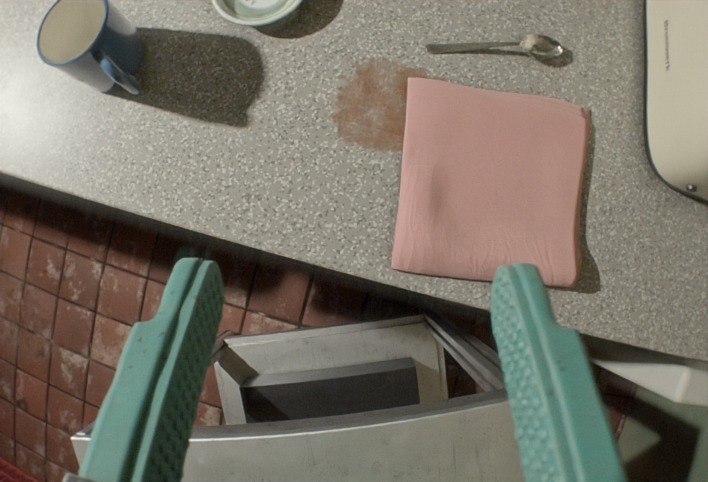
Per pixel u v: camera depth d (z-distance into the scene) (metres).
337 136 0.431
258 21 0.407
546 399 0.091
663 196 0.438
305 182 0.431
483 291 0.433
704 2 0.310
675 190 0.438
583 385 0.092
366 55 0.432
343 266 0.431
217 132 0.429
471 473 0.505
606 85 0.437
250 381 1.130
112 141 0.427
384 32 0.432
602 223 0.436
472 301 0.433
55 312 1.327
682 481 0.955
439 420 0.504
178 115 0.428
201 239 1.337
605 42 0.437
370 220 0.432
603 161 0.436
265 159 0.430
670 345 0.437
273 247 0.430
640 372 0.610
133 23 0.428
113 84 0.410
